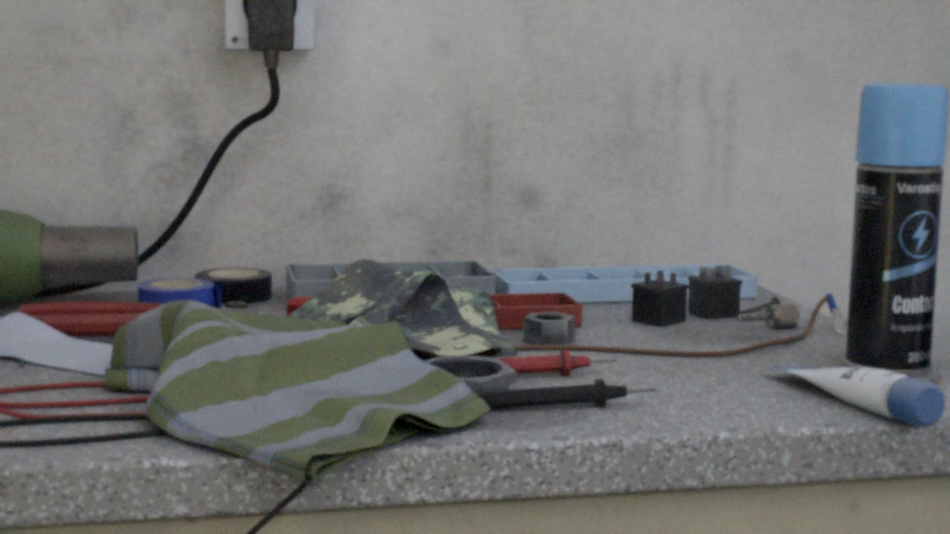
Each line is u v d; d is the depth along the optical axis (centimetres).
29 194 101.9
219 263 105.6
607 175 110.7
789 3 111.4
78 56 101.0
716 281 95.6
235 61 103.3
